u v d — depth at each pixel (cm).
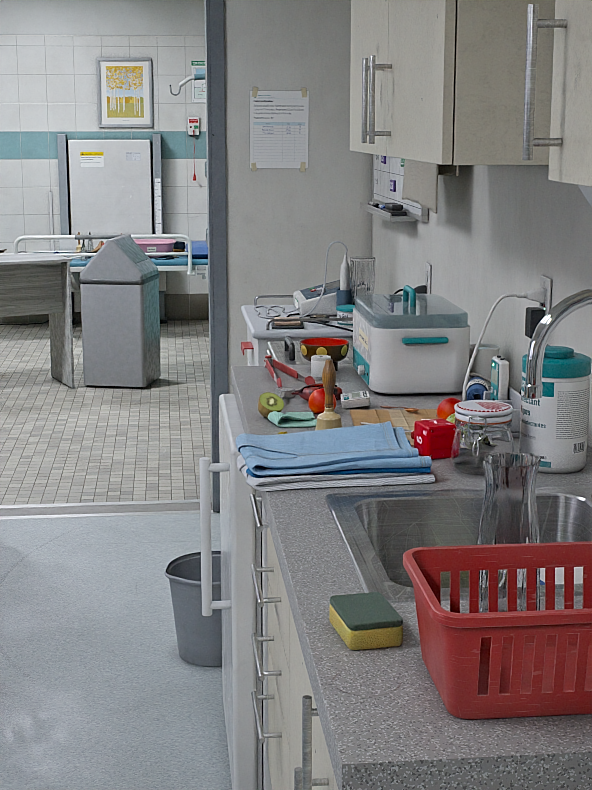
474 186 321.5
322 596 161.8
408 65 231.1
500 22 201.6
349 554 177.1
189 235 967.3
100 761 303.8
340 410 266.1
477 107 204.0
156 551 452.3
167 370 781.8
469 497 204.6
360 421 254.5
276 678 244.7
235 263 479.5
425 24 215.4
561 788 122.4
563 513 205.8
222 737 315.6
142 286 714.0
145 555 448.1
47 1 923.1
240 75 465.7
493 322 305.6
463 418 216.1
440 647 128.5
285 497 204.4
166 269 885.0
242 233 477.5
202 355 832.0
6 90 932.4
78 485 534.5
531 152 142.6
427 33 214.0
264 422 255.5
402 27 236.0
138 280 712.1
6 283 710.9
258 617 267.5
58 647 369.7
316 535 185.7
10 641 374.0
